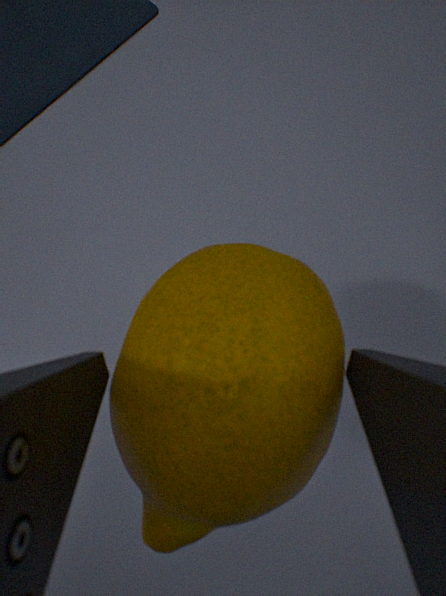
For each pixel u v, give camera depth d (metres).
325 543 0.245
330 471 0.254
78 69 0.318
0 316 0.275
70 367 0.090
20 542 0.066
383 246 0.290
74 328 0.274
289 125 0.312
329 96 0.318
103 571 0.240
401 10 0.338
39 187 0.298
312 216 0.294
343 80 0.322
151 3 0.334
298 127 0.312
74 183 0.299
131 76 0.321
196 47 0.328
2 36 0.325
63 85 0.315
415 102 0.318
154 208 0.295
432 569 0.069
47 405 0.078
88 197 0.296
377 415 0.094
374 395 0.096
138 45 0.328
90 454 0.255
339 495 0.251
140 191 0.298
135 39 0.329
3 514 0.063
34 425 0.073
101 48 0.323
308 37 0.331
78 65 0.319
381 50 0.329
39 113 0.311
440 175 0.303
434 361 0.271
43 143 0.306
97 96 0.316
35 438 0.073
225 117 0.313
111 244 0.288
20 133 0.308
